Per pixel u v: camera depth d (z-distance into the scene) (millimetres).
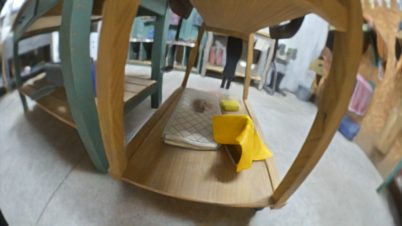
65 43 174
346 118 1127
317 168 637
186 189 302
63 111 332
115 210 305
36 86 411
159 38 694
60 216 166
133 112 838
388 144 458
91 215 246
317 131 178
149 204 369
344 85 121
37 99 319
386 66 523
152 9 486
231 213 395
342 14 82
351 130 1000
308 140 201
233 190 320
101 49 131
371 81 814
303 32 1801
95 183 357
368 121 864
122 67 171
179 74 1890
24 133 292
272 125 1041
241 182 347
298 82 2277
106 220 259
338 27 100
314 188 500
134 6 126
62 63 199
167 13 631
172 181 314
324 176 574
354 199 371
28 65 791
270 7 213
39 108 533
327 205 392
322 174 589
